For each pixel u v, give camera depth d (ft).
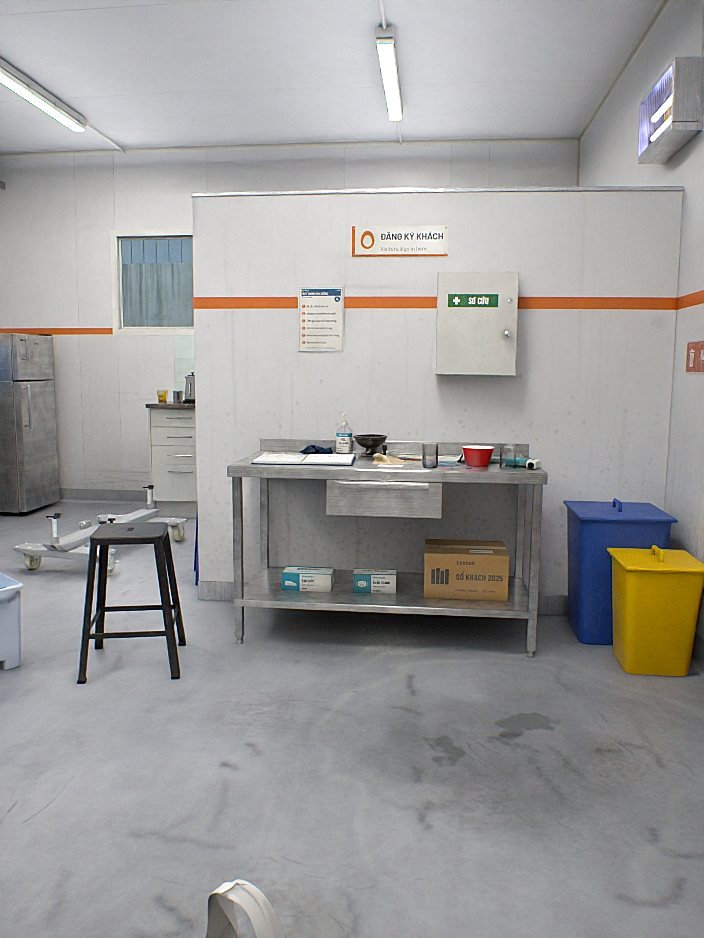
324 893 5.371
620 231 10.834
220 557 12.185
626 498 11.344
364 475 9.724
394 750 7.462
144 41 13.157
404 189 11.073
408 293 11.289
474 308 10.729
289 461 10.099
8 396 18.567
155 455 18.669
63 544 13.356
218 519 12.101
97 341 20.538
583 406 11.231
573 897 5.332
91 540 8.945
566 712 8.318
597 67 14.107
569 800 6.581
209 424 11.904
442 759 7.291
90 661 9.648
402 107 16.007
